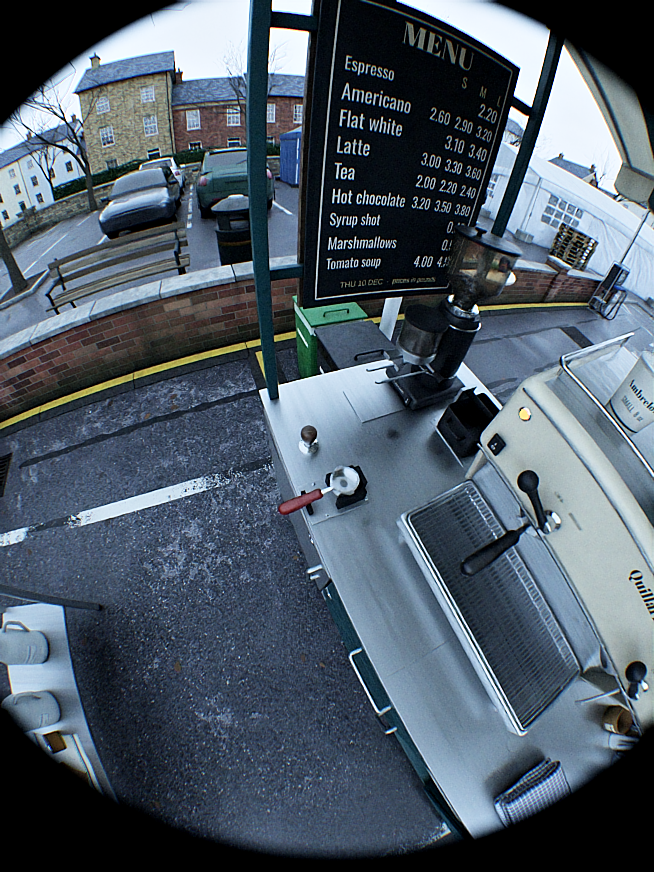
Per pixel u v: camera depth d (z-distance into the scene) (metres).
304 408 0.867
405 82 0.311
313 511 0.645
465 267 0.797
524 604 0.461
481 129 0.421
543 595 0.472
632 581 0.178
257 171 0.377
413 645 0.488
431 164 0.481
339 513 0.668
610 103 0.314
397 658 0.469
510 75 0.296
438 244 0.681
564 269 3.419
